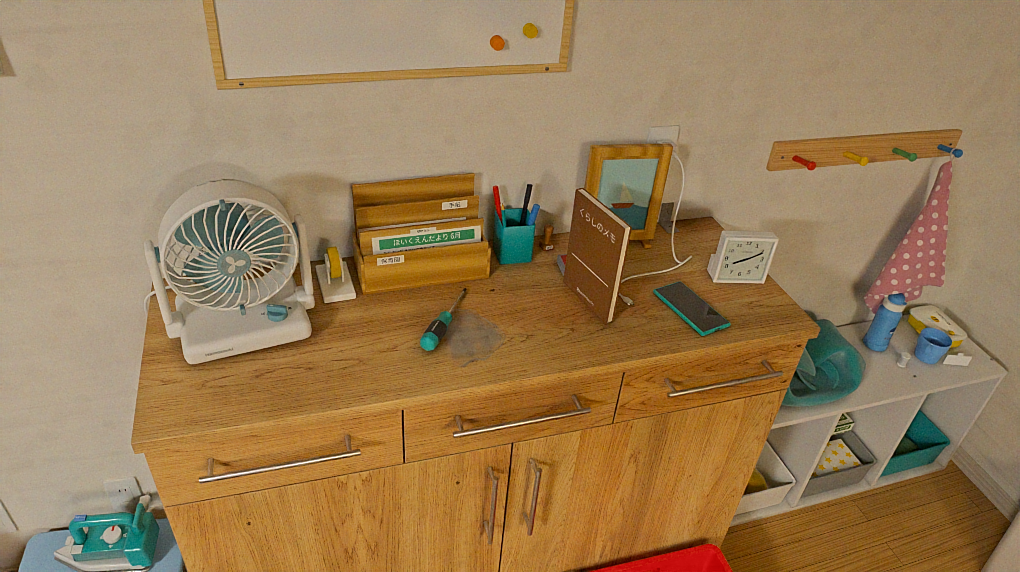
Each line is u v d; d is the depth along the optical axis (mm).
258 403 1125
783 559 1927
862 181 1772
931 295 2155
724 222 1715
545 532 1529
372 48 1218
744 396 1448
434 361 1230
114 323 1391
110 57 1111
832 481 2066
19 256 1254
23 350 1366
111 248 1299
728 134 1562
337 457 1140
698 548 1698
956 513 2081
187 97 1183
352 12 1173
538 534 1526
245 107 1222
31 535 1655
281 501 1227
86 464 1578
